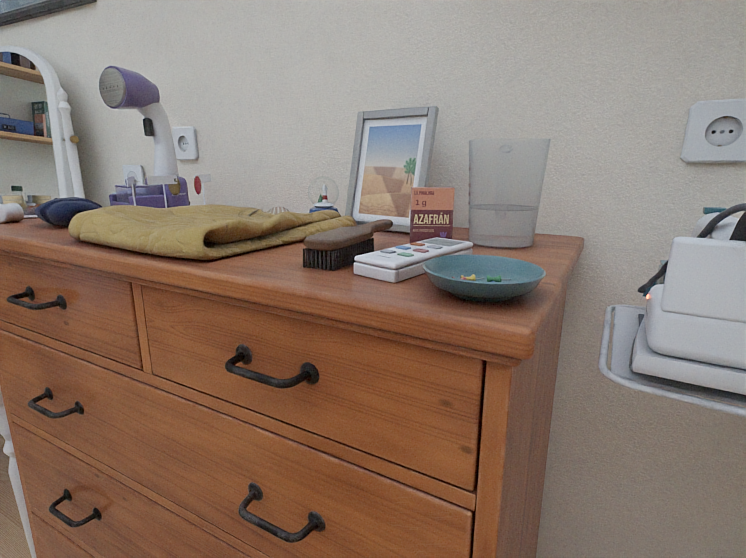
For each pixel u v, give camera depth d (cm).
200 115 111.7
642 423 76.2
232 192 112.1
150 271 53.5
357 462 46.8
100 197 140.8
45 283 71.6
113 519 77.9
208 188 116.0
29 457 90.5
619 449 79.0
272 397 50.9
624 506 80.8
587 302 76.3
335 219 74.6
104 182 138.0
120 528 77.3
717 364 37.0
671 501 76.7
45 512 92.5
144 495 71.4
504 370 36.4
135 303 60.8
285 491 53.4
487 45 75.3
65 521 78.6
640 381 41.2
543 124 73.6
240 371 46.9
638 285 71.9
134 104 84.4
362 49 86.5
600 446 80.5
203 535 64.6
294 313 44.9
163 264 52.6
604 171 70.8
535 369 50.3
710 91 62.5
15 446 93.4
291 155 100.5
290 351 47.9
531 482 62.6
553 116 72.7
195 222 70.2
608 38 66.9
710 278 35.1
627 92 67.1
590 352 77.8
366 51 86.2
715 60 61.6
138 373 64.3
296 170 100.7
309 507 51.8
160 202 89.4
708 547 75.5
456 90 79.4
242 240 60.1
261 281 45.3
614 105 68.3
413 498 43.9
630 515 80.6
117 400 68.5
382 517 46.5
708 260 34.9
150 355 61.9
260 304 47.1
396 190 75.8
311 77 93.5
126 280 58.5
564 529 87.5
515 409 40.4
